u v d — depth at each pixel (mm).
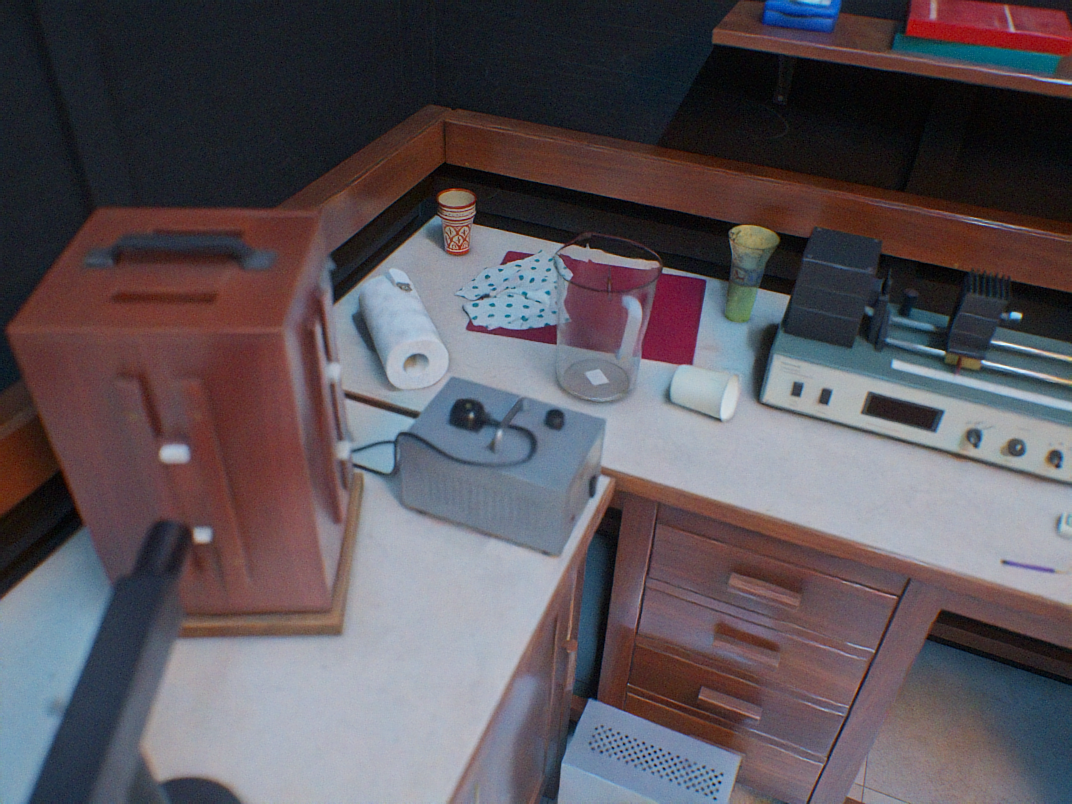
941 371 1386
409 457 1192
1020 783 1881
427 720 1008
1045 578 1209
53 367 836
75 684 719
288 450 914
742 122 1647
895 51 1301
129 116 1150
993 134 1498
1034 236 1484
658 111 1696
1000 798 1853
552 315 1676
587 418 1231
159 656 782
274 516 973
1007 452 1337
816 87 1563
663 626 1550
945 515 1298
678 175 1663
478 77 1798
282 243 952
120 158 1121
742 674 1542
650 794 1462
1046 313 1609
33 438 1034
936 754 1926
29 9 966
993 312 1332
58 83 1012
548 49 1709
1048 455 1328
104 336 818
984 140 1508
